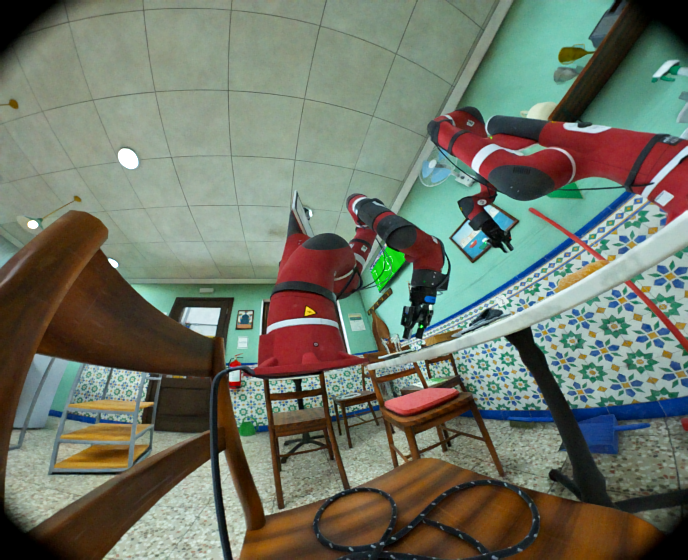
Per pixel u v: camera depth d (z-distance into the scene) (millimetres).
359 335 2529
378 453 719
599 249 363
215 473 68
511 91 457
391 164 1434
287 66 565
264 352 210
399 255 1838
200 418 1171
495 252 884
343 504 124
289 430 596
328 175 1461
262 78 603
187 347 185
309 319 250
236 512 238
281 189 1493
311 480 498
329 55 537
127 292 92
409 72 662
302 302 264
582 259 434
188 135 788
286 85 686
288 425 610
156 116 564
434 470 170
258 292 2593
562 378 448
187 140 818
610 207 291
